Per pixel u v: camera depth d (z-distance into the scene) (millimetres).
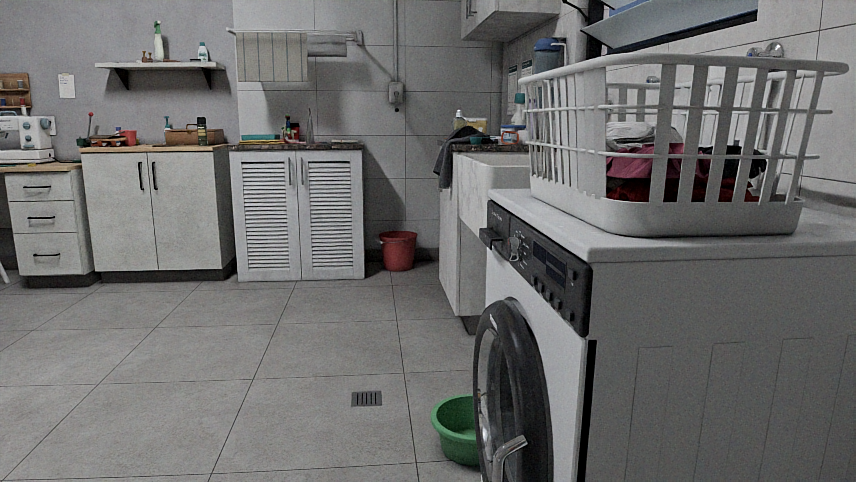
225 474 1544
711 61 661
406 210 3879
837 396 775
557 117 909
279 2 3488
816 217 911
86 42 3399
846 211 1018
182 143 3370
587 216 829
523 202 1051
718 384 744
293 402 1956
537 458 831
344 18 3556
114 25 3398
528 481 839
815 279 729
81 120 3495
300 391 2037
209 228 3304
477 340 1186
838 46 1022
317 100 3648
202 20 3456
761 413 766
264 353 2366
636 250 688
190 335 2551
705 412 752
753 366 746
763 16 1227
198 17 3449
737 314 725
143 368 2201
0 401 1905
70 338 2488
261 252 3387
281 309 2921
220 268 3364
